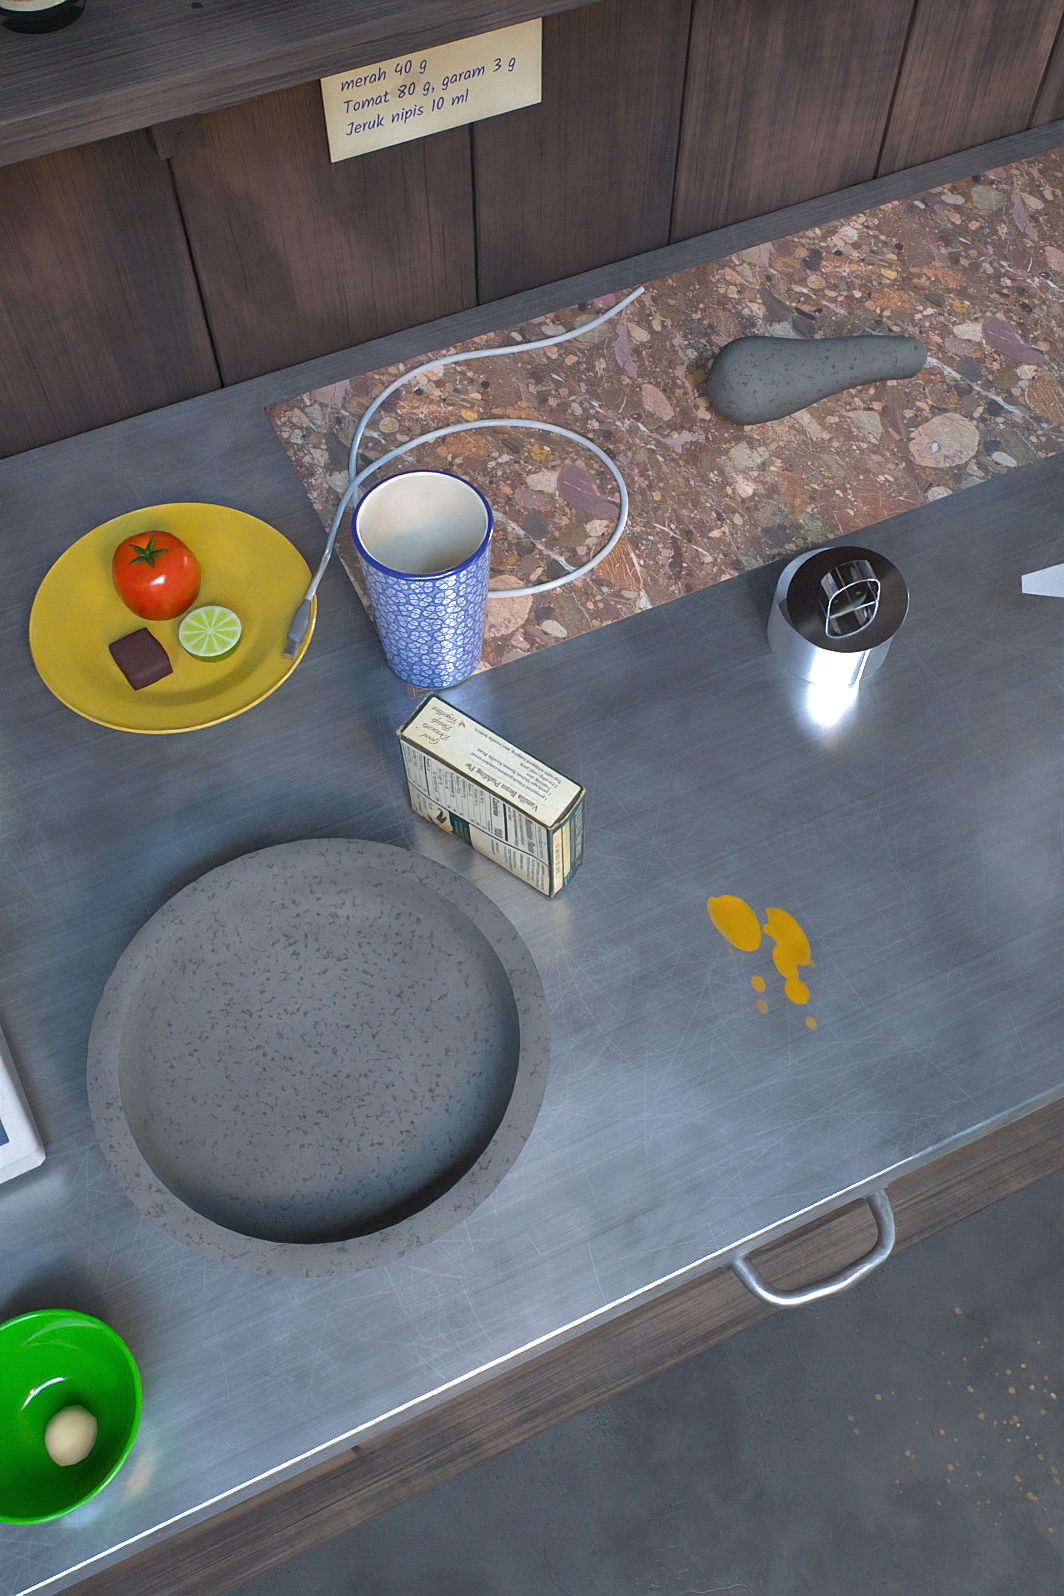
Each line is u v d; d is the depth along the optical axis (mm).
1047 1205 1607
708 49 1043
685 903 892
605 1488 1466
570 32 982
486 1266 787
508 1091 782
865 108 1152
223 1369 760
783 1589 1425
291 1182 778
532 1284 782
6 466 1053
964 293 1148
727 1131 824
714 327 1127
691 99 1072
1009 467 1062
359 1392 756
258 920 844
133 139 910
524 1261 788
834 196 1202
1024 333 1127
